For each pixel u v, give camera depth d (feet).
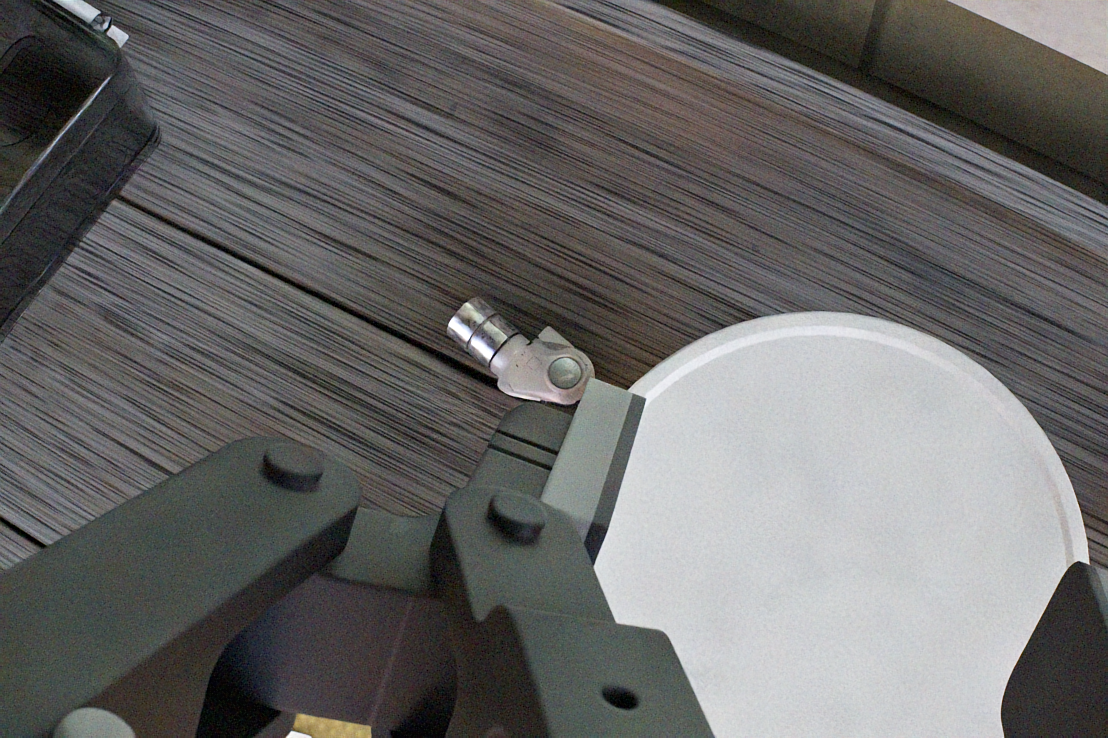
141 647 0.295
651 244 1.883
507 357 1.775
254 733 0.382
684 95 1.780
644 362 1.833
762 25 1.937
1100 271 1.636
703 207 1.896
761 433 1.360
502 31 1.862
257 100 1.988
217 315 1.888
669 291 1.861
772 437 1.358
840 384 1.370
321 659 0.387
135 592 0.312
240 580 0.331
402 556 0.398
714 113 1.783
